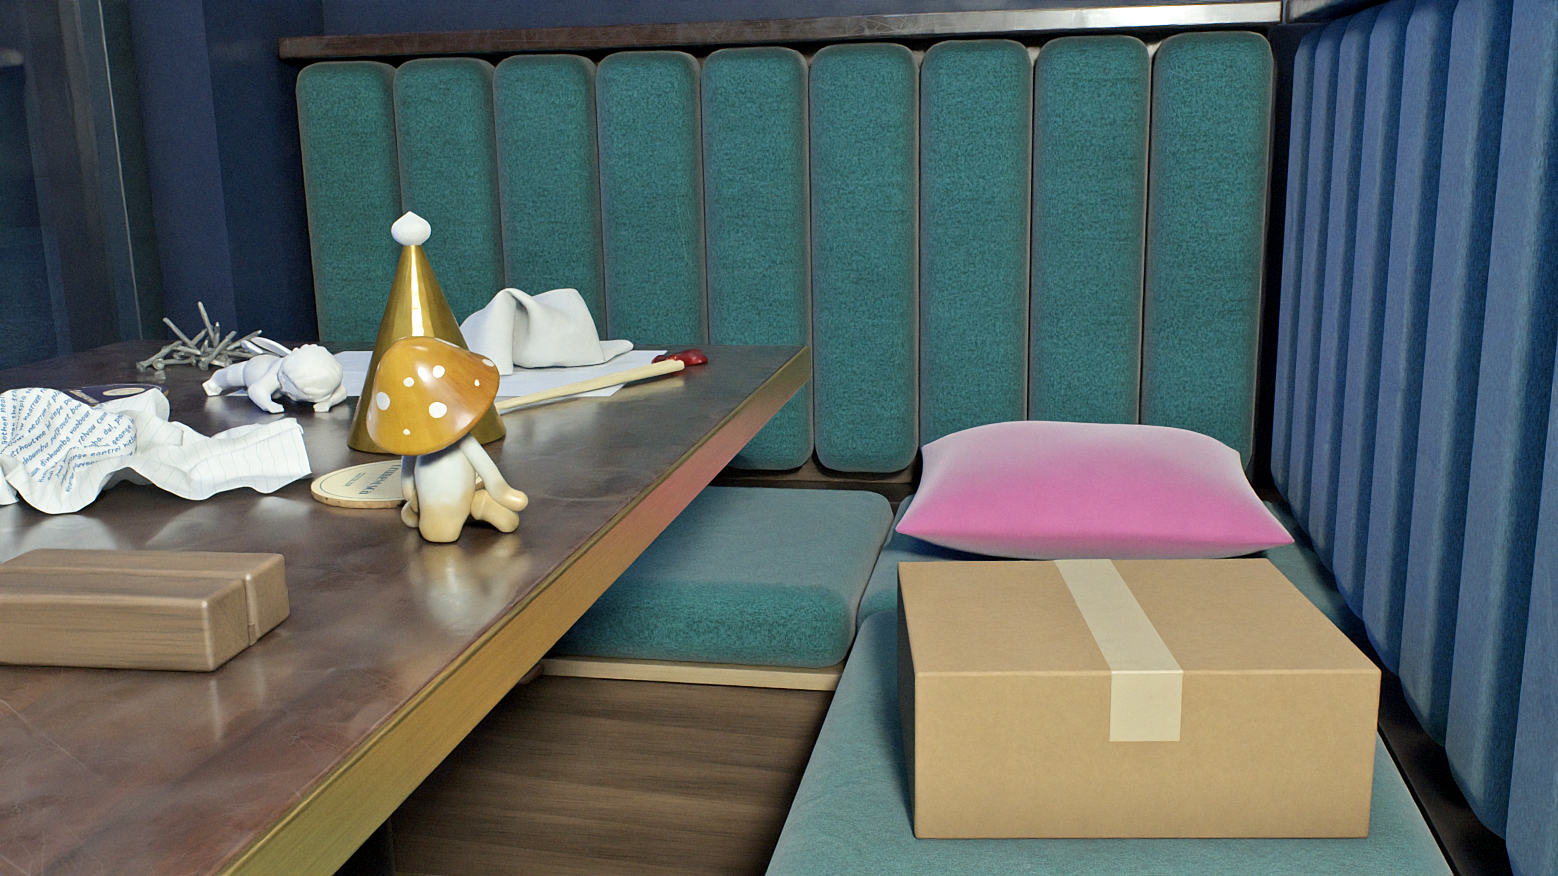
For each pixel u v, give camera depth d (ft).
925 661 3.034
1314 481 4.711
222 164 5.840
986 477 4.812
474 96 6.101
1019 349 5.902
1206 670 2.953
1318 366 4.844
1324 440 4.557
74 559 1.802
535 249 6.174
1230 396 5.741
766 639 4.761
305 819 1.328
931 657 3.056
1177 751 2.990
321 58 6.230
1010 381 5.916
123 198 5.744
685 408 3.164
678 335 6.143
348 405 3.289
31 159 5.349
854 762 3.444
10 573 1.749
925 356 5.984
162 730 1.494
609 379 3.415
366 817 1.449
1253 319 5.689
